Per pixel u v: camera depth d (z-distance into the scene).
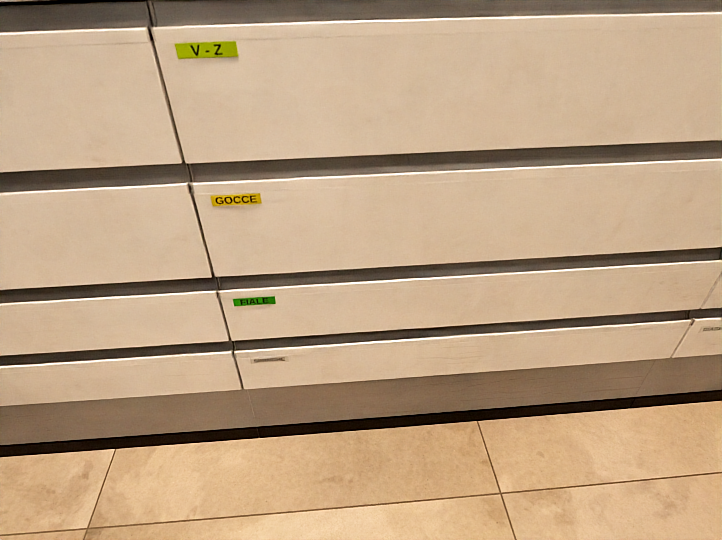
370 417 0.757
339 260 0.529
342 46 0.391
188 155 0.439
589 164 0.481
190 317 0.564
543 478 0.705
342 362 0.637
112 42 0.375
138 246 0.496
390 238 0.516
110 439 0.734
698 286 0.602
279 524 0.657
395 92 0.418
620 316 0.647
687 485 0.692
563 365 0.681
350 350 0.624
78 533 0.649
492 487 0.695
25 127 0.410
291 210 0.484
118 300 0.539
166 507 0.677
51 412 0.686
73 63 0.382
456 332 0.636
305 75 0.403
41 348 0.576
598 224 0.527
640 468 0.715
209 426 0.738
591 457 0.730
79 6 0.372
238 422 0.737
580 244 0.543
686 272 0.585
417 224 0.508
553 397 0.765
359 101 0.420
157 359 0.605
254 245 0.507
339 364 0.639
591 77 0.424
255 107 0.416
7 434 0.710
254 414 0.728
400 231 0.511
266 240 0.505
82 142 0.423
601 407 0.789
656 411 0.795
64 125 0.412
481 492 0.689
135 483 0.706
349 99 0.419
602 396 0.775
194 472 0.719
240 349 0.620
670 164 0.486
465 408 0.763
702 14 0.397
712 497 0.677
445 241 0.525
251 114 0.420
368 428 0.771
